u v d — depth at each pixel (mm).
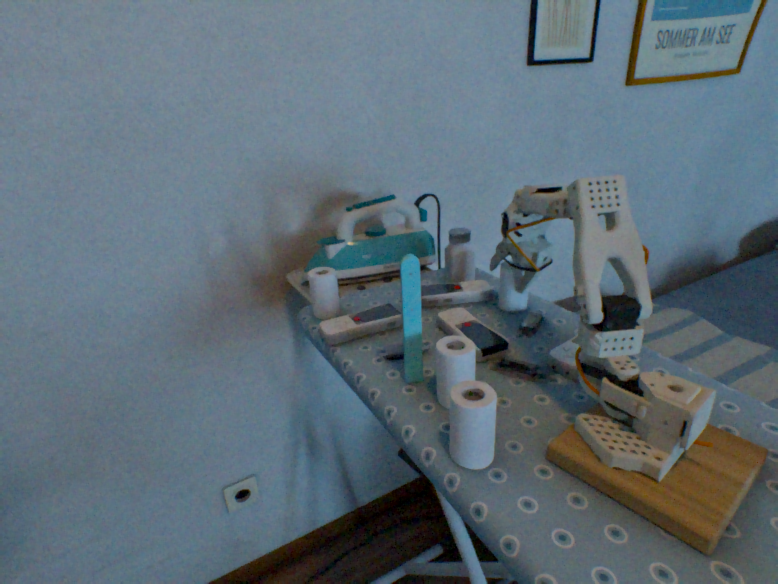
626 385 456
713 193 1815
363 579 1305
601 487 442
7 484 932
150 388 1002
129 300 923
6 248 802
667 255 1806
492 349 639
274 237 1021
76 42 757
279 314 1089
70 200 821
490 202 1288
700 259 1936
